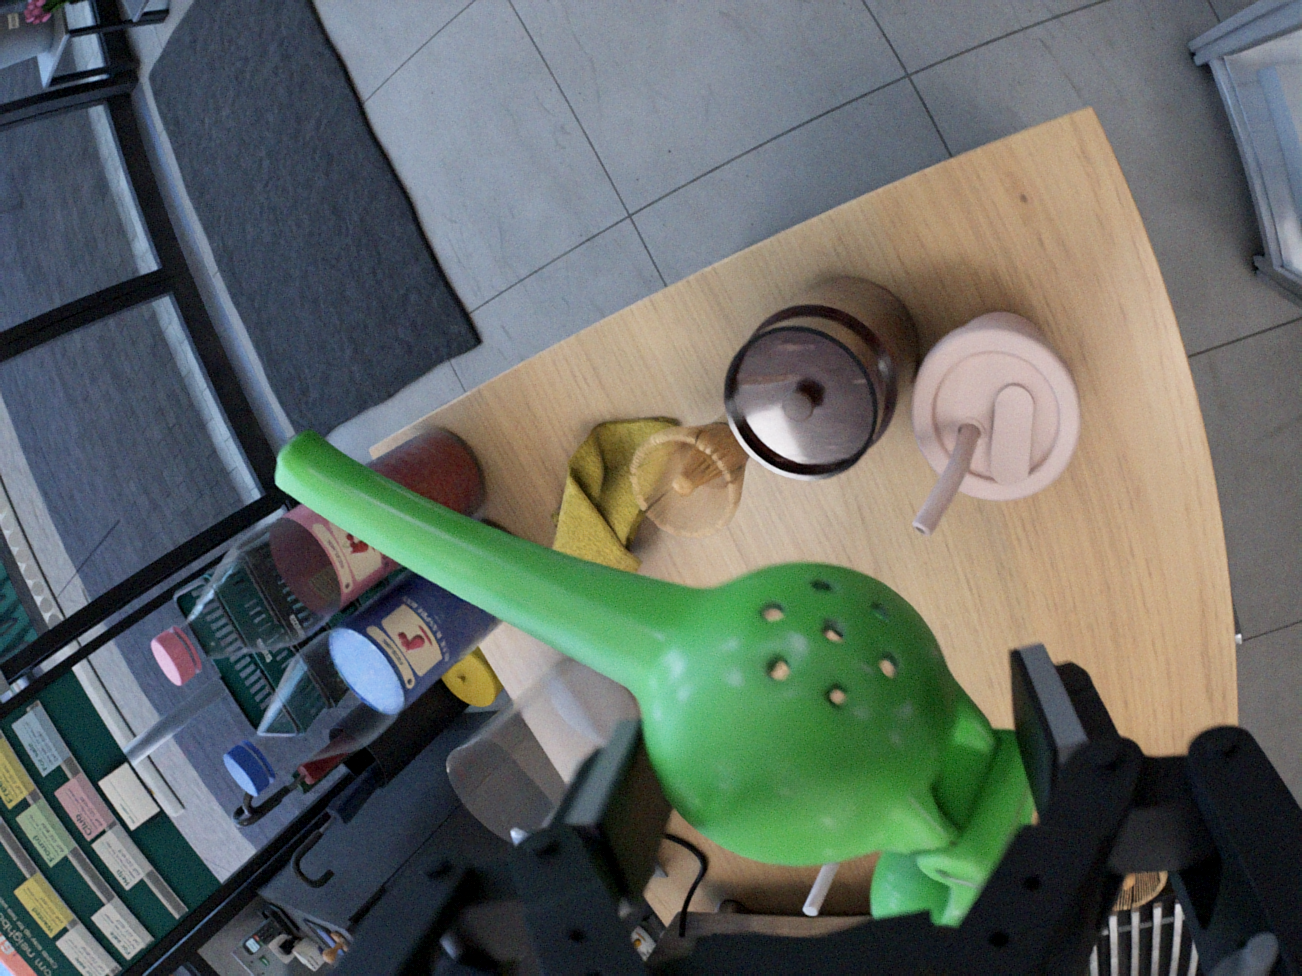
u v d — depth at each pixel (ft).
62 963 3.860
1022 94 3.224
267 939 5.364
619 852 0.405
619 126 4.435
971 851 0.389
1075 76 3.017
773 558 1.690
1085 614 1.366
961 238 1.213
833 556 1.614
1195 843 0.251
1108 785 0.273
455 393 6.026
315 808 6.339
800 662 0.398
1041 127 1.048
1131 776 0.270
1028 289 1.188
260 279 6.653
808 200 4.105
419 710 6.426
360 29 4.955
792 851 0.400
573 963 0.264
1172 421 1.131
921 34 3.341
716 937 0.287
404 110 5.109
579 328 5.222
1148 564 1.254
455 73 4.778
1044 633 1.431
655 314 1.579
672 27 3.976
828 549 1.613
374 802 6.684
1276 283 2.531
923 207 1.223
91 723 4.936
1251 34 1.618
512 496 1.993
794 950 0.262
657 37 4.048
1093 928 0.245
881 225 1.276
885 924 0.262
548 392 1.797
